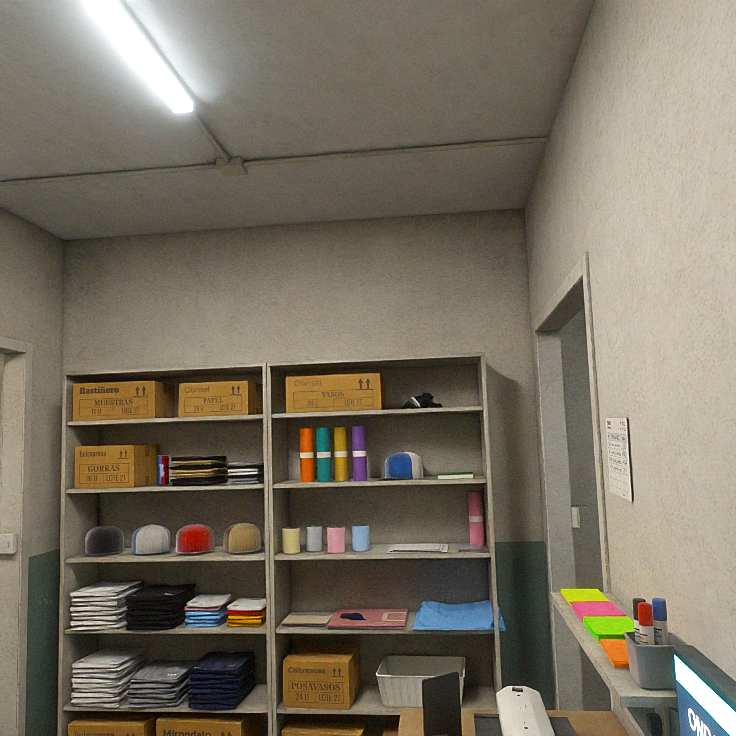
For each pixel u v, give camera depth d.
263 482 3.190
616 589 1.802
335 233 3.442
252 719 3.091
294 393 3.070
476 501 3.099
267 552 2.994
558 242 2.437
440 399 3.286
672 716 1.378
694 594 1.222
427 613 3.048
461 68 2.063
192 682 2.977
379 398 3.031
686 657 1.027
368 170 2.817
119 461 3.137
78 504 3.243
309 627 2.980
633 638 1.217
